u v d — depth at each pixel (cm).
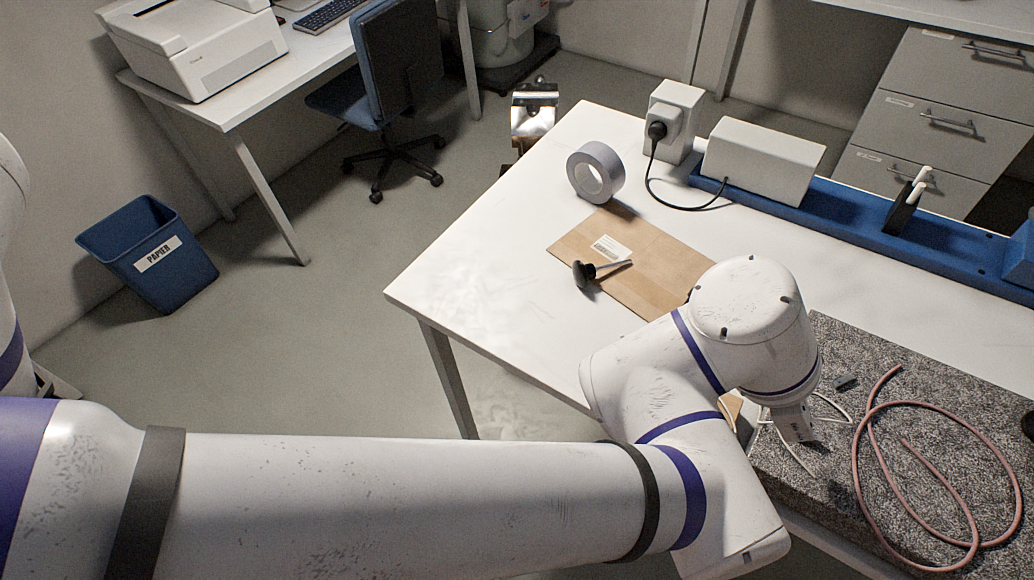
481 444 34.1
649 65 314.3
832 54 256.1
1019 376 89.0
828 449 75.3
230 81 184.8
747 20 267.1
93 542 19.6
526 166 128.7
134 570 20.0
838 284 102.5
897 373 82.1
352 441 29.3
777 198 112.2
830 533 75.4
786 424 62.0
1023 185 245.2
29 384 34.7
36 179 190.2
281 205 259.8
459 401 147.3
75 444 20.3
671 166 126.3
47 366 207.6
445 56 319.8
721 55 286.4
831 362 83.8
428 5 207.5
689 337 51.2
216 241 246.4
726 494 44.1
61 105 187.3
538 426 183.1
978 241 103.7
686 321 52.2
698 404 49.6
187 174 234.3
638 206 118.4
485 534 30.1
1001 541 66.7
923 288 101.0
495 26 290.8
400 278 108.5
